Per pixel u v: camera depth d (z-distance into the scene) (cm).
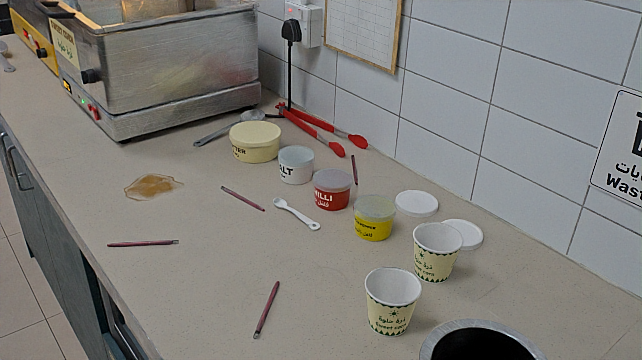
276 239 91.4
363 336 73.7
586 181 82.6
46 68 156.8
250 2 122.8
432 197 102.3
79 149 115.7
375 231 90.4
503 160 93.8
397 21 101.7
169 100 119.2
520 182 92.4
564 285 83.5
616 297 81.4
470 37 91.4
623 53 72.5
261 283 82.1
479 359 78.7
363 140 118.7
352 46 113.6
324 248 89.7
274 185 105.8
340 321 75.9
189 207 98.5
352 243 91.1
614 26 72.3
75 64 121.9
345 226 95.1
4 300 200.3
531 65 84.1
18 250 225.4
